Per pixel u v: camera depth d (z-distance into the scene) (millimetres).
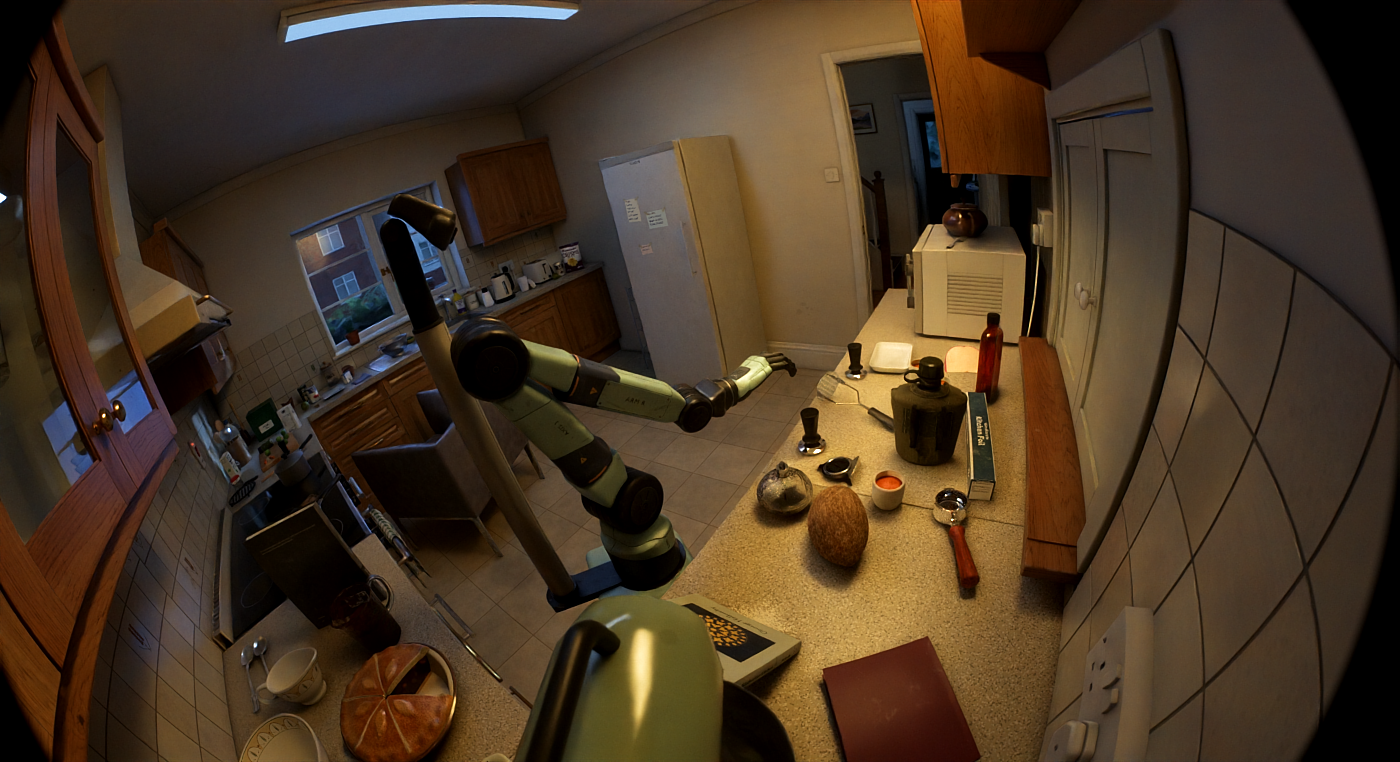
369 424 2440
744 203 2824
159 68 427
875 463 835
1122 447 338
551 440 646
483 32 1716
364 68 1501
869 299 2669
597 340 4024
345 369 2545
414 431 2745
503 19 1644
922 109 5314
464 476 1907
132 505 267
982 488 654
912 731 365
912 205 4330
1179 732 78
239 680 518
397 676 512
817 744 406
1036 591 472
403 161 2808
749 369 865
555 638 1606
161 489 714
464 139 3179
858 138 4297
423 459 1809
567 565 1978
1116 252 420
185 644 440
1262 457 89
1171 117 154
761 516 791
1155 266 255
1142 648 167
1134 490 294
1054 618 422
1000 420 829
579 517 2279
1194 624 119
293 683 464
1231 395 132
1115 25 199
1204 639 100
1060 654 367
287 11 703
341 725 424
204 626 573
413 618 701
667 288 2748
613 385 677
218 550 911
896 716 390
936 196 6143
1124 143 303
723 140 2544
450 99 2625
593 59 2764
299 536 625
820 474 851
